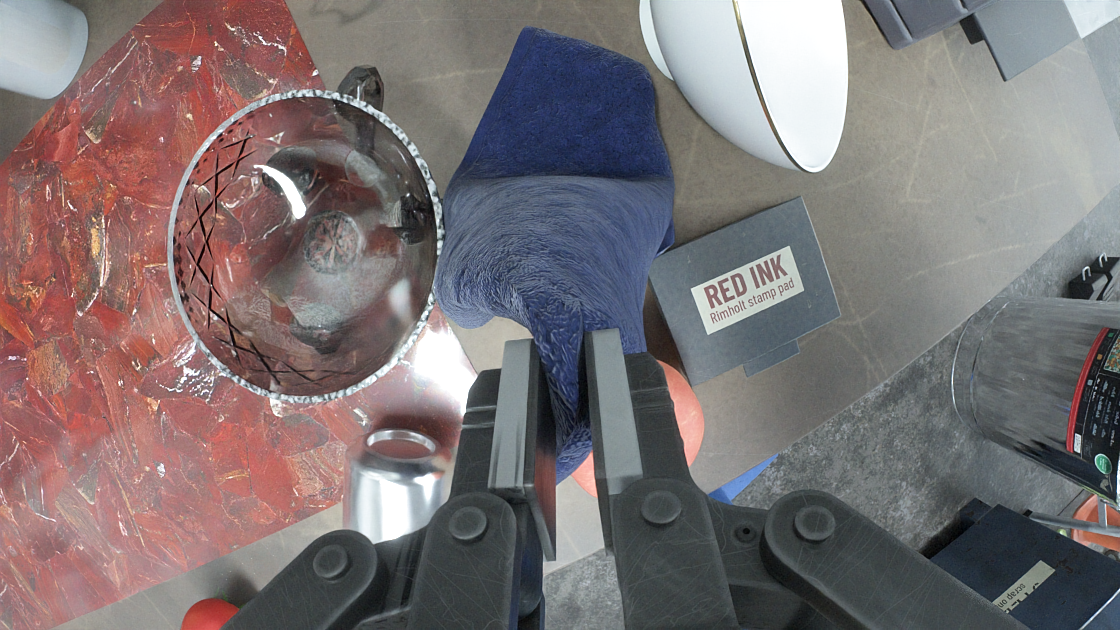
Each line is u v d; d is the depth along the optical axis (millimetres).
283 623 51
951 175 316
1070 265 1245
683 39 202
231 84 300
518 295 103
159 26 293
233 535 328
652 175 284
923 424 1275
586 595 1295
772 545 53
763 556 56
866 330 324
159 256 309
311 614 52
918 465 1286
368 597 56
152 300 311
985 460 1295
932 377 1262
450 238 200
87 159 300
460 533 60
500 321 319
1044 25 245
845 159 314
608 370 86
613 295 127
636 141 283
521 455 73
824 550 51
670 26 206
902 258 320
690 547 55
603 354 90
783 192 315
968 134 313
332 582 56
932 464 1288
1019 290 1247
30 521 327
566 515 331
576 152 293
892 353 326
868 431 1271
